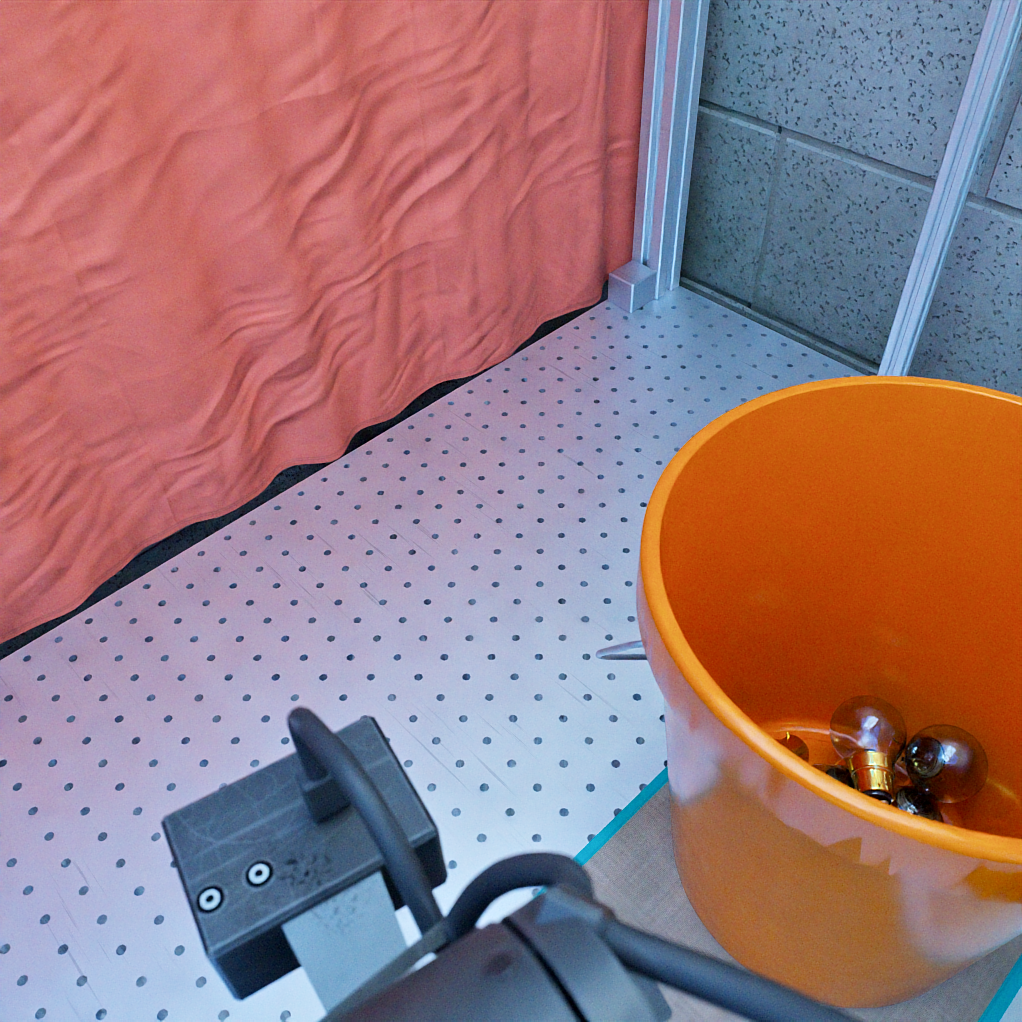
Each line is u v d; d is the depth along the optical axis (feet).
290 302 2.462
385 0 2.265
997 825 1.842
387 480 2.794
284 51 2.131
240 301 2.424
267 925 0.792
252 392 2.605
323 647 2.372
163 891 1.947
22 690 2.308
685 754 1.439
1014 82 2.477
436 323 2.954
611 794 2.068
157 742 2.195
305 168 2.329
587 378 3.108
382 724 2.210
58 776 2.140
